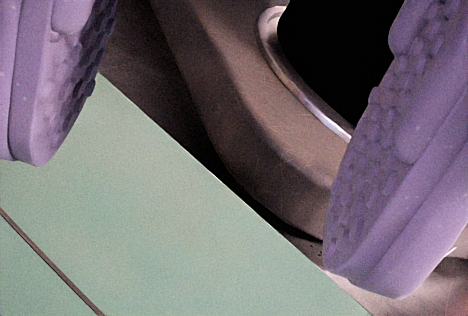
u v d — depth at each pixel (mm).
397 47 81
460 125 60
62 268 135
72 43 71
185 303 146
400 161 69
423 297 278
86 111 182
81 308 129
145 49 320
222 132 262
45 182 152
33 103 68
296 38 295
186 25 303
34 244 135
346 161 91
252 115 250
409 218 69
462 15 56
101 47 87
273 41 318
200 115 280
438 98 59
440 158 63
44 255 135
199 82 284
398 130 64
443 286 294
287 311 162
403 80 77
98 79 198
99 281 138
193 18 300
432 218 68
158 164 181
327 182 241
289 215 249
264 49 299
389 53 262
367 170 78
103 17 81
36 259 133
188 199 176
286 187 245
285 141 245
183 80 315
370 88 271
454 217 67
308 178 241
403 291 77
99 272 140
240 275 163
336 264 79
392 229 70
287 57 300
